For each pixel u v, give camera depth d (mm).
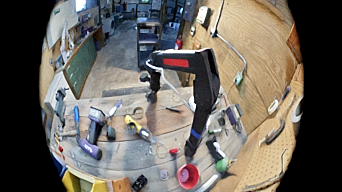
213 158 383
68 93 565
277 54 185
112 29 3235
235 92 742
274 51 216
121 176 229
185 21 1626
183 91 689
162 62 288
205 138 469
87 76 1412
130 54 2446
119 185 137
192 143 304
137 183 220
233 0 519
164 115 519
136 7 5715
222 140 468
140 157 329
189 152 321
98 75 1584
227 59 821
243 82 631
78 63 914
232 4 555
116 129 372
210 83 161
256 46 420
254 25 379
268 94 326
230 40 731
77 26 764
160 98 593
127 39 3153
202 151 411
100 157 221
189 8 1262
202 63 158
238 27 583
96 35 2003
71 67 654
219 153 373
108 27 2867
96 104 402
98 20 2081
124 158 296
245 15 447
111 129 311
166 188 256
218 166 324
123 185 163
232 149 421
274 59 231
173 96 633
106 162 236
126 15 5897
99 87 1402
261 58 385
